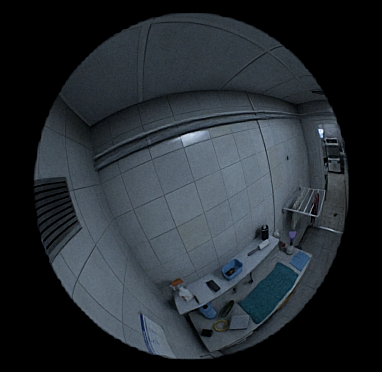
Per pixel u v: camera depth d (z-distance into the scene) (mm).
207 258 850
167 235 735
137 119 622
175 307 796
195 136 752
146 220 686
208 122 723
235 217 905
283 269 836
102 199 534
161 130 679
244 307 692
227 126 828
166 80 498
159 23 111
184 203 758
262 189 998
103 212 496
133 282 452
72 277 113
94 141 538
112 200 609
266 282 831
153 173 684
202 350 339
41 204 80
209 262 860
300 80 456
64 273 88
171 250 750
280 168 1104
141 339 150
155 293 628
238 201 902
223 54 358
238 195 898
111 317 145
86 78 182
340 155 1643
